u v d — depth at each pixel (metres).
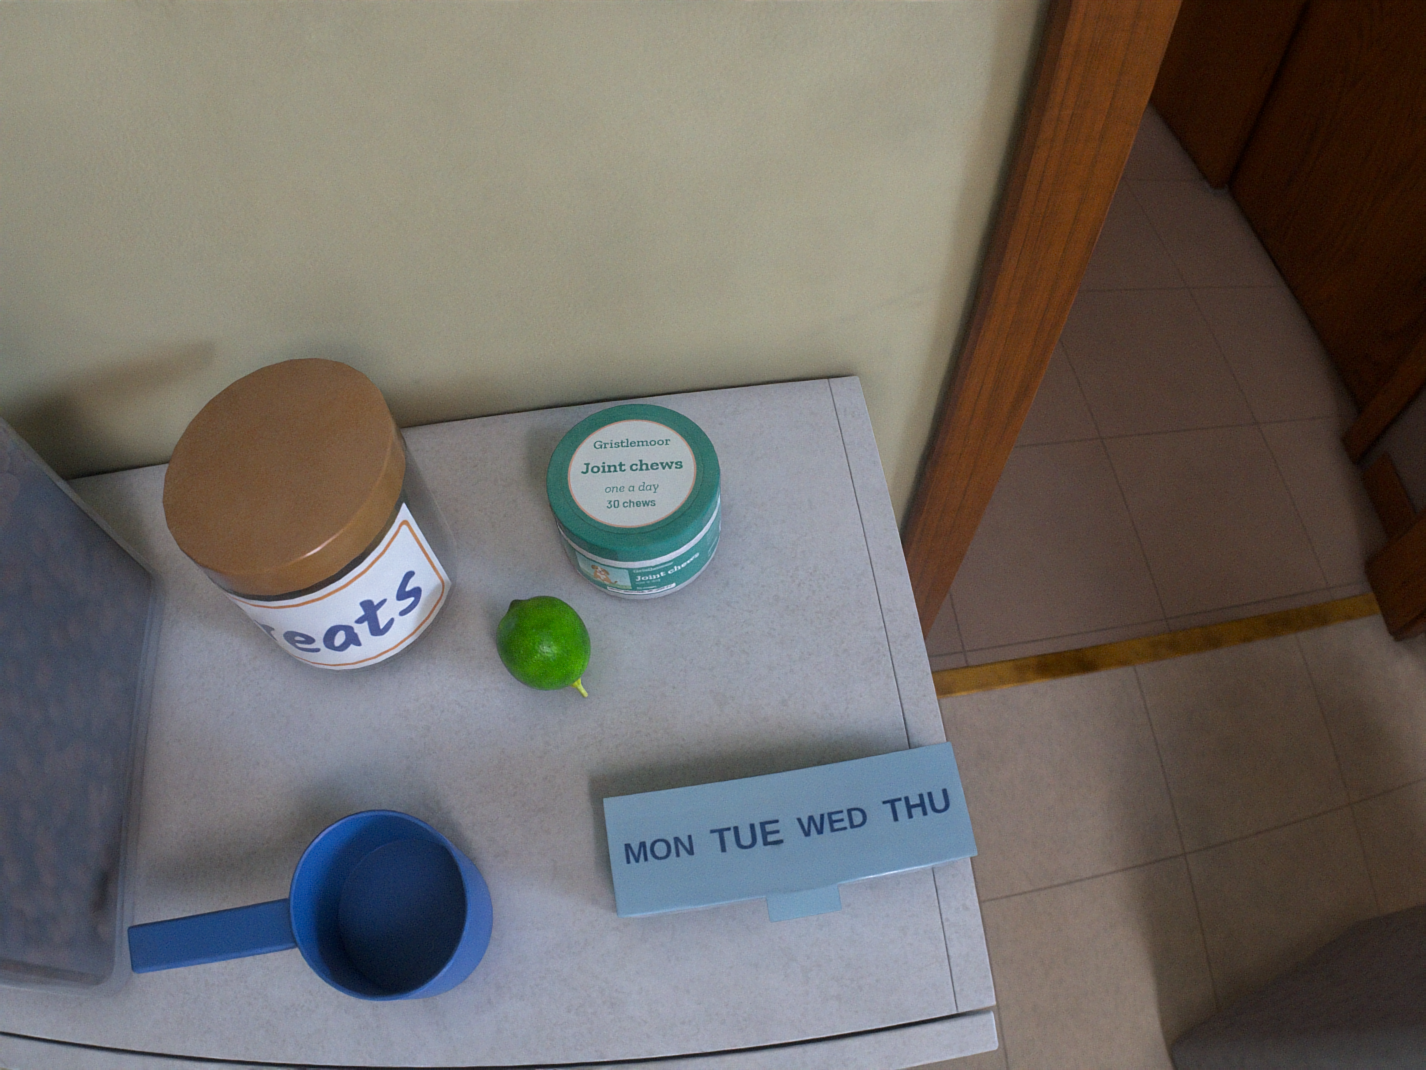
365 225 0.384
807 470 0.486
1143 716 1.192
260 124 0.326
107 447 0.488
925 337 0.500
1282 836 1.088
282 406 0.374
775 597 0.450
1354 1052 0.597
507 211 0.391
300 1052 0.341
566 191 0.385
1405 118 1.159
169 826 0.393
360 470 0.356
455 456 0.498
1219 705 1.192
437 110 0.338
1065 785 1.151
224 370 0.450
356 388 0.377
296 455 0.361
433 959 0.362
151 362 0.434
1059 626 1.268
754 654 0.435
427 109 0.337
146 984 0.353
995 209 0.419
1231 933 1.028
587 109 0.349
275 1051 0.341
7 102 0.283
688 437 0.431
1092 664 1.233
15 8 0.249
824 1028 0.348
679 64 0.335
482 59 0.321
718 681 0.429
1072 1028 0.988
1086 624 1.267
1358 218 1.345
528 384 0.498
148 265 0.377
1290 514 1.346
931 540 0.683
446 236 0.398
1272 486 1.374
